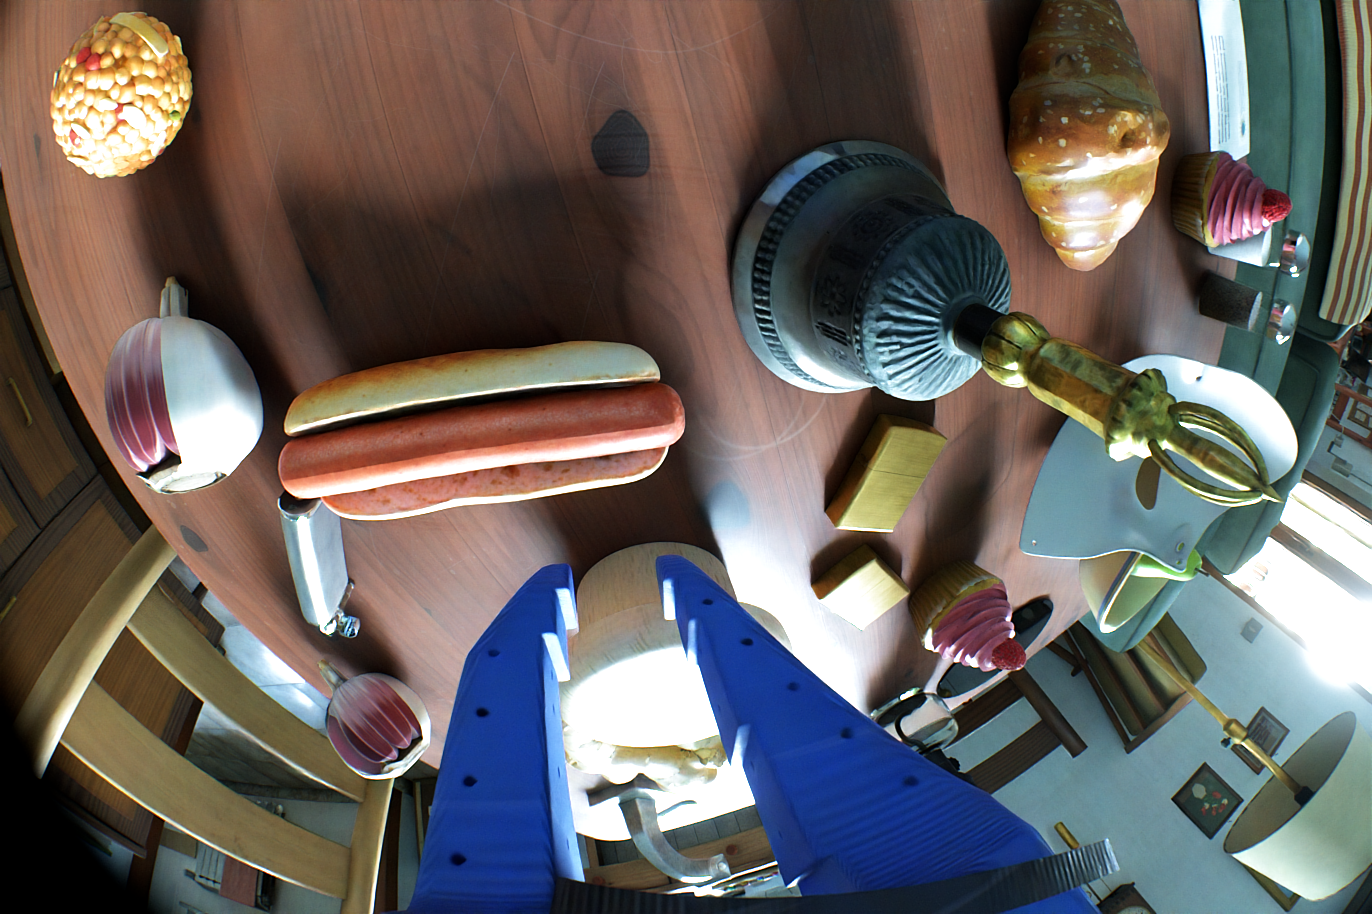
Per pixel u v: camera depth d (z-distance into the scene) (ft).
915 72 0.509
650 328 0.514
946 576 0.860
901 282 0.378
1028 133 0.513
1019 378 0.323
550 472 0.438
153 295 0.277
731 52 0.440
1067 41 0.455
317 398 0.318
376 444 0.342
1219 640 3.885
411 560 0.503
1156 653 2.433
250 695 0.622
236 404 0.289
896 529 0.781
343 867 0.494
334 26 0.293
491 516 0.523
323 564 0.379
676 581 0.238
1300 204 0.926
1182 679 2.141
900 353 0.397
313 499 0.367
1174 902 1.368
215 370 0.270
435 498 0.394
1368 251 0.895
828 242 0.444
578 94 0.408
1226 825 1.801
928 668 1.100
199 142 0.263
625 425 0.409
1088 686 4.314
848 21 0.464
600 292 0.483
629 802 0.866
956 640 0.766
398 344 0.423
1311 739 1.179
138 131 0.170
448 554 0.519
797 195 0.473
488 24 0.354
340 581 0.425
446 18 0.336
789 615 0.775
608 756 0.644
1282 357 1.210
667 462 0.579
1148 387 0.223
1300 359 1.349
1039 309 0.717
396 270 0.400
